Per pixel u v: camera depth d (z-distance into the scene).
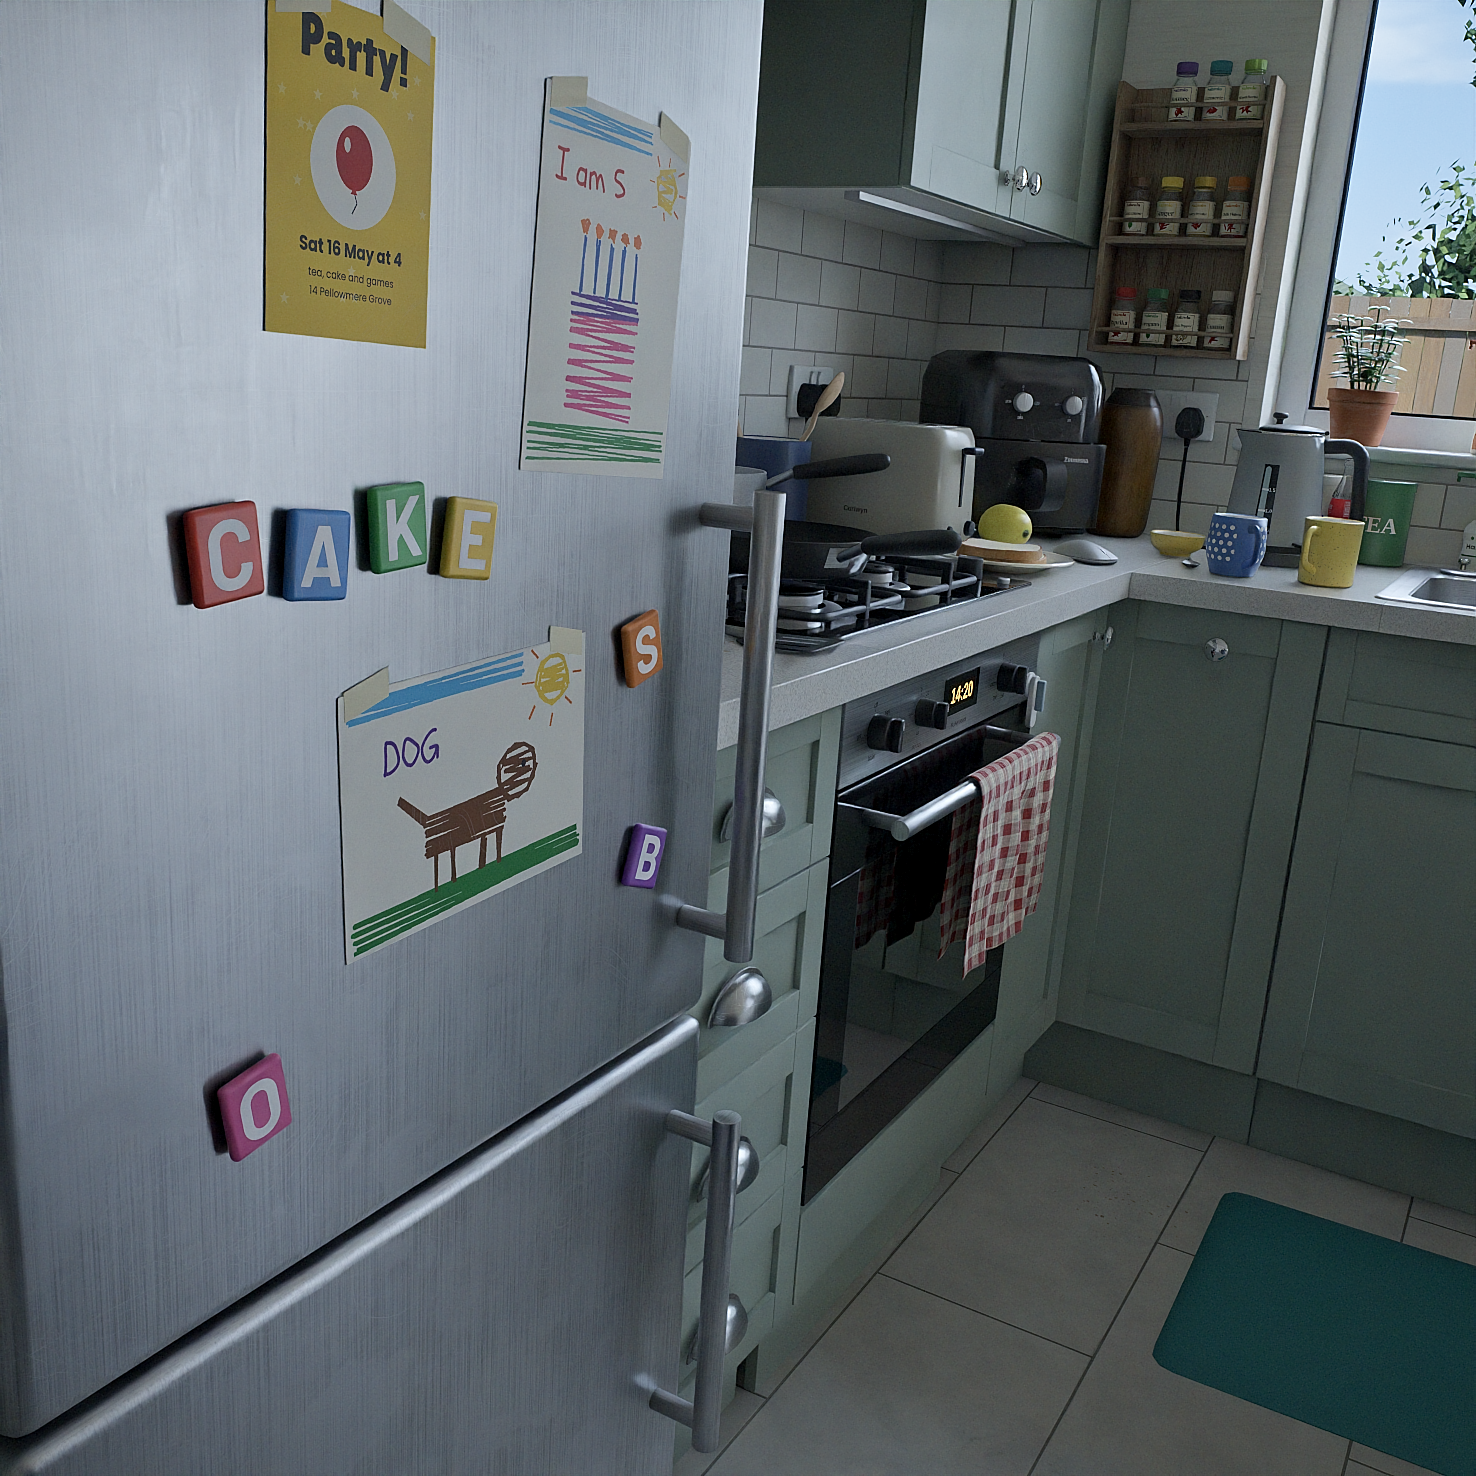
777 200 2.234
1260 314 2.580
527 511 0.838
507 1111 0.931
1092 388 2.432
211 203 0.616
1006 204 2.256
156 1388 0.715
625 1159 1.076
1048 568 2.064
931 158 1.995
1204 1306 1.917
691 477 0.983
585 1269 1.055
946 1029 1.914
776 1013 1.450
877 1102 1.739
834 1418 1.677
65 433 0.577
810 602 1.581
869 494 2.208
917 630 1.555
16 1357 0.640
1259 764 2.166
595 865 0.968
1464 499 2.464
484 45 0.739
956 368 2.455
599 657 0.928
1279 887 2.177
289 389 0.671
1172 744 2.226
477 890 0.860
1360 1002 2.156
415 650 0.777
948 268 2.844
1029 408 2.396
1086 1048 2.456
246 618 0.674
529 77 0.773
